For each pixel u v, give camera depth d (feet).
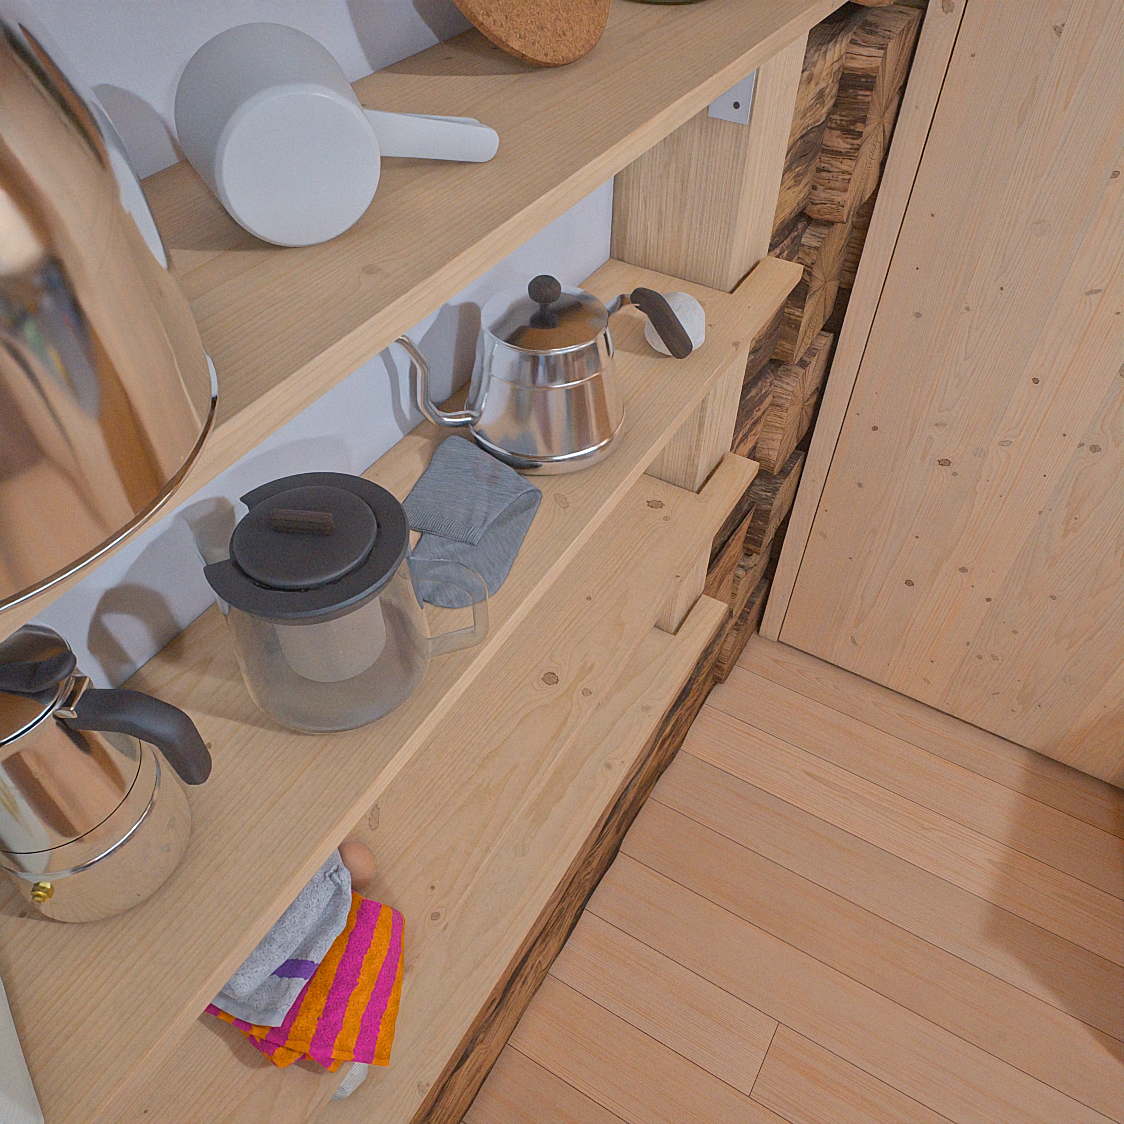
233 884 1.638
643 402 2.666
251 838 1.701
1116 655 5.381
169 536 1.905
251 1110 2.201
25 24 0.780
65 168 0.776
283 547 1.658
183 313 0.987
